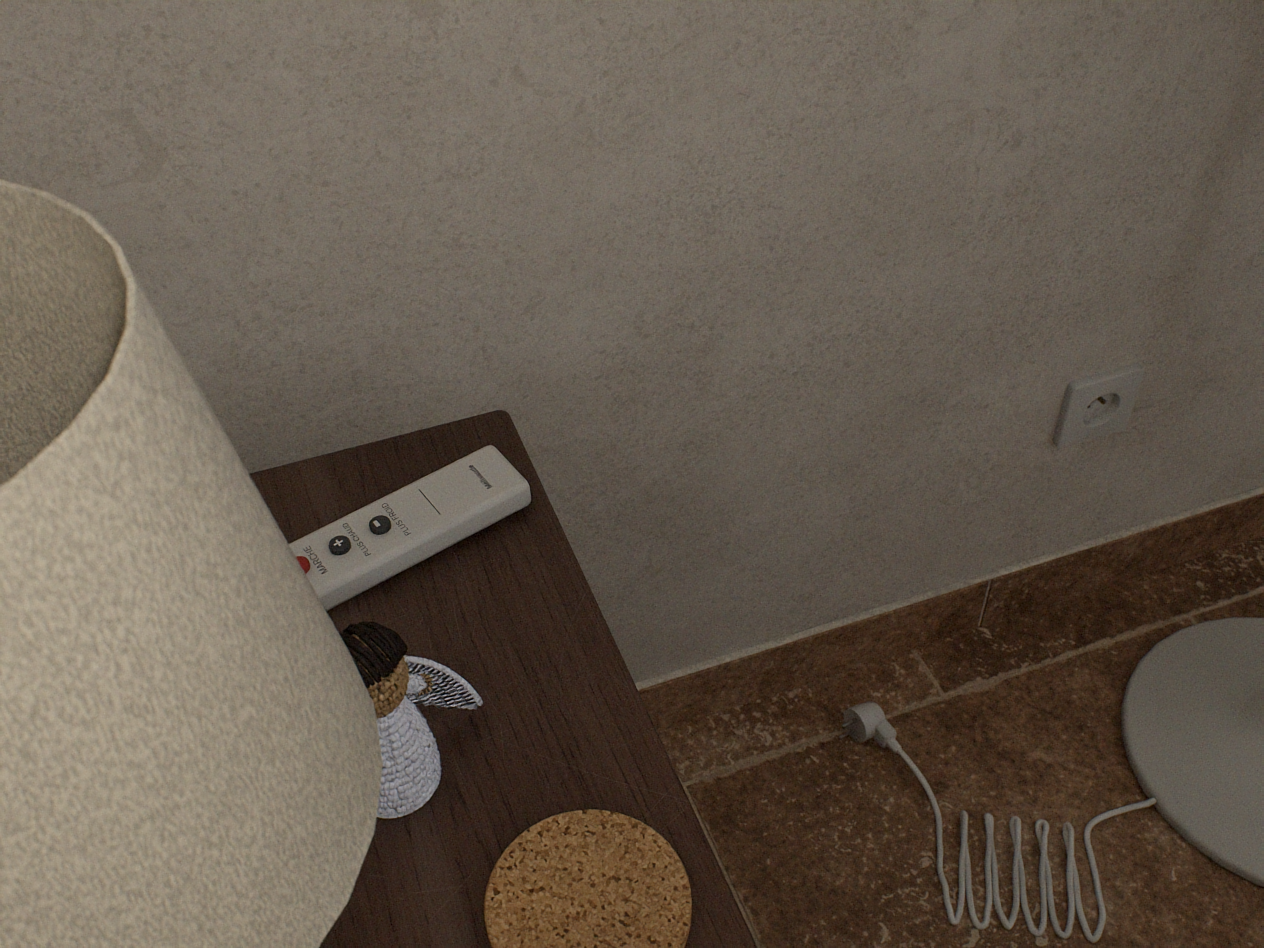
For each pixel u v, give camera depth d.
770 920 1.276
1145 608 1.535
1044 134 1.077
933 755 1.401
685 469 1.189
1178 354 1.332
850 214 1.061
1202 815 1.323
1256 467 1.523
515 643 0.783
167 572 0.370
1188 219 1.205
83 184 0.826
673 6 0.887
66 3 0.754
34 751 0.348
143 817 0.381
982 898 1.287
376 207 0.908
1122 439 1.394
